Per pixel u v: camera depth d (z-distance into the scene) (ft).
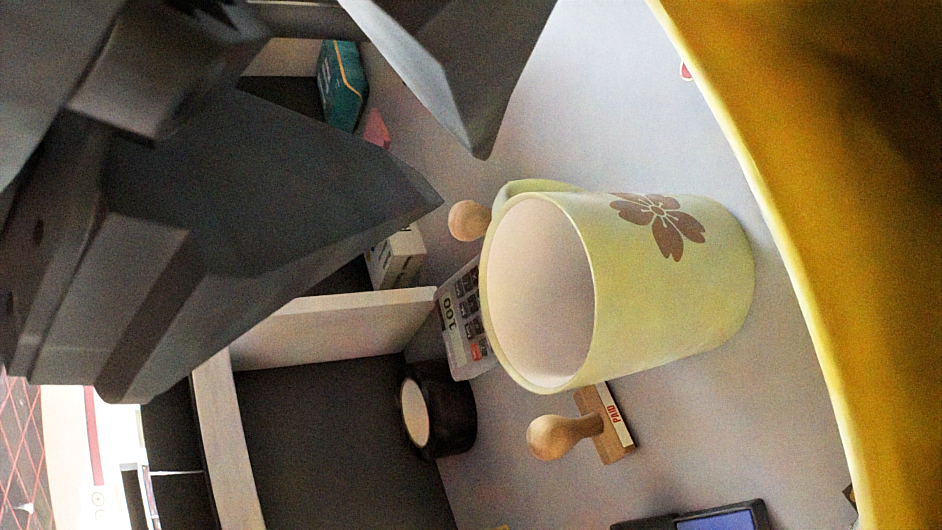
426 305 2.099
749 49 0.454
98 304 0.167
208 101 0.165
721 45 0.434
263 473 2.015
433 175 2.079
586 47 1.295
